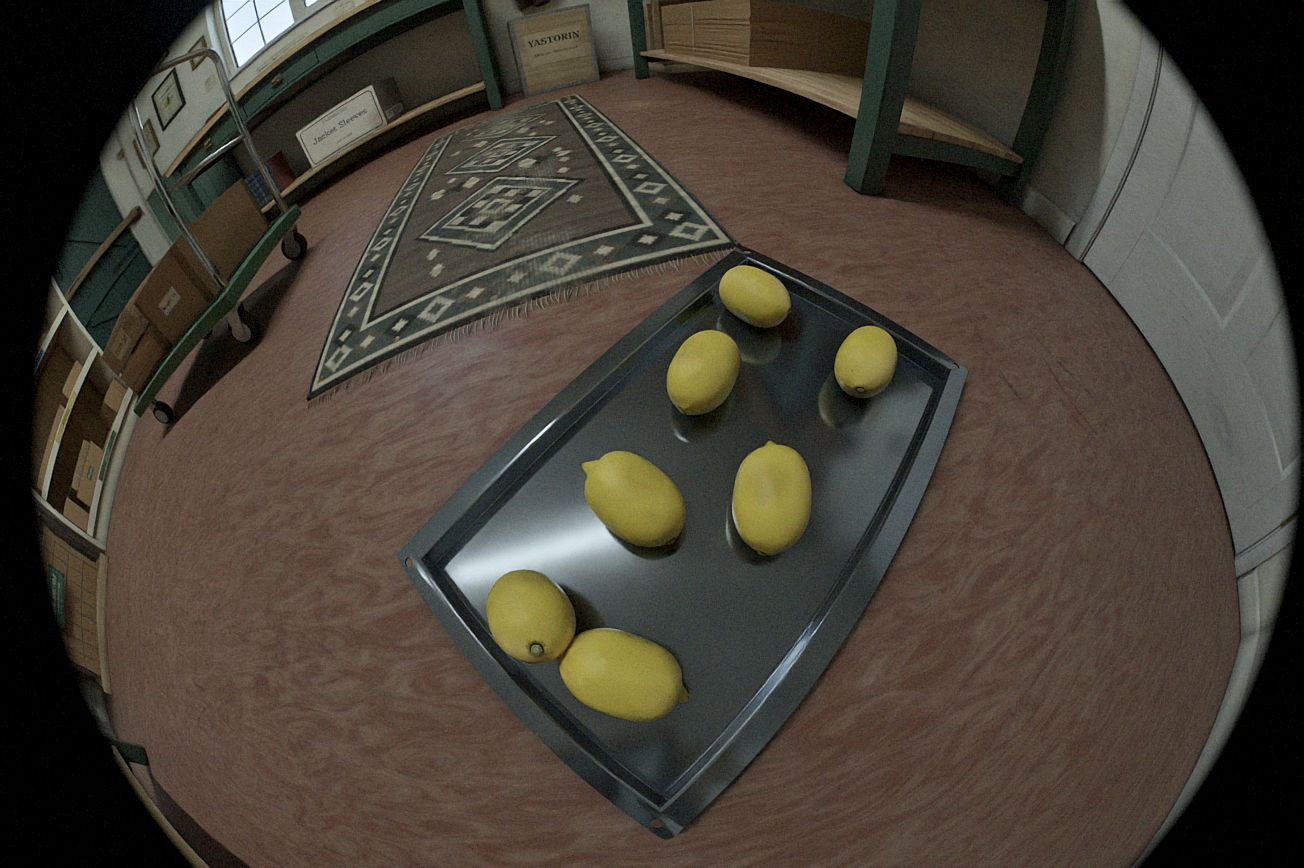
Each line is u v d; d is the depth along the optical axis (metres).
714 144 0.717
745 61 0.755
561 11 1.006
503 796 0.200
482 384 0.394
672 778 0.210
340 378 0.426
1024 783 0.145
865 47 0.697
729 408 0.358
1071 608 0.222
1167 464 0.263
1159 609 0.171
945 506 0.295
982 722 0.194
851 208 0.550
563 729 0.217
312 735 0.202
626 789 0.192
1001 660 0.218
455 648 0.263
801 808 0.188
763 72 0.693
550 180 0.651
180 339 0.374
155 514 0.333
